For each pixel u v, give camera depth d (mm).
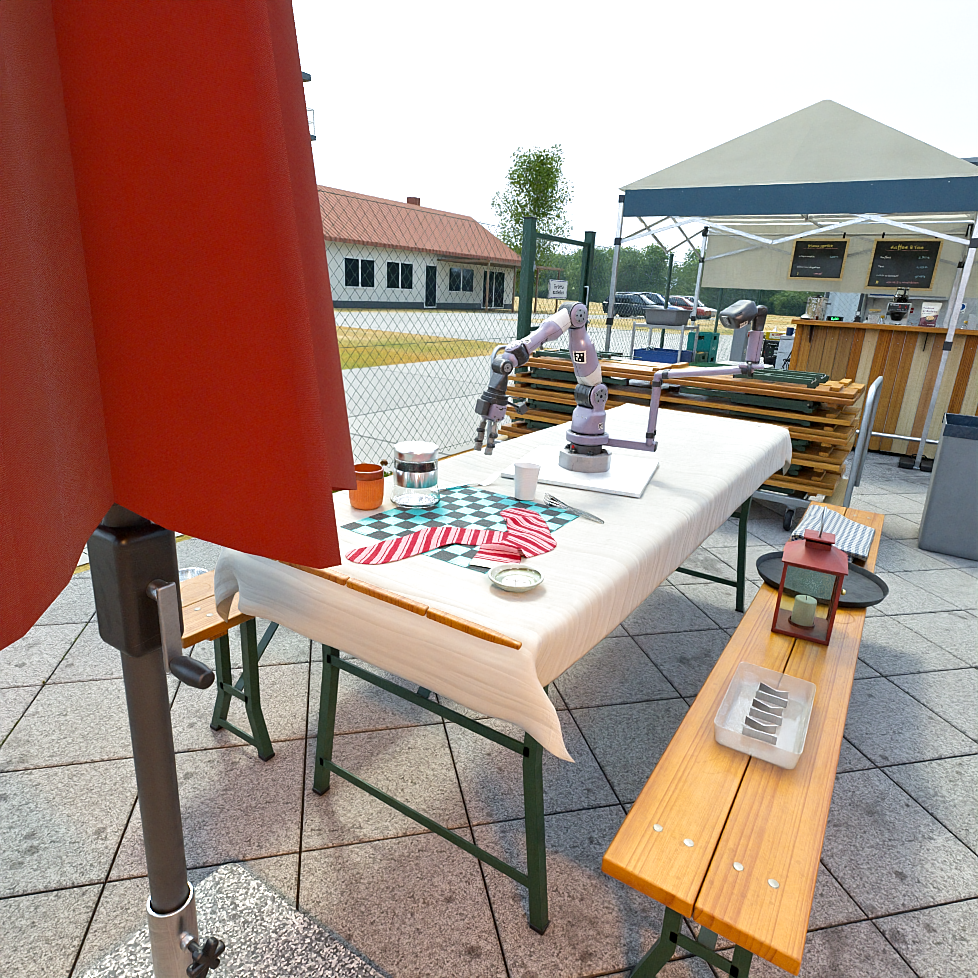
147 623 773
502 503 1553
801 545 1603
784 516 4054
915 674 2375
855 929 1394
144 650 778
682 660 2379
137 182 559
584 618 1076
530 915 1346
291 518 640
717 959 1133
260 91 554
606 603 1153
